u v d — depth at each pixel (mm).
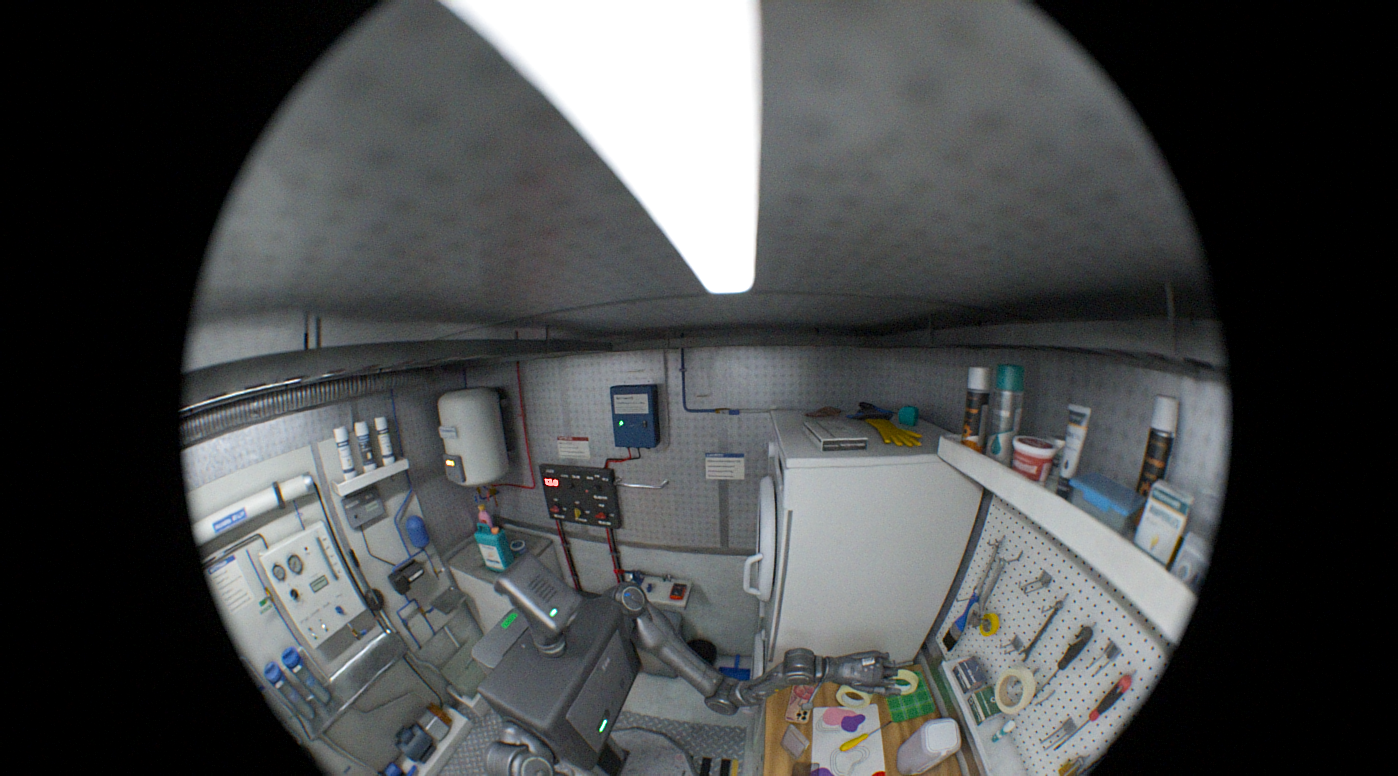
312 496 520
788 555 693
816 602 711
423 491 1206
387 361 309
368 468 806
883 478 624
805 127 97
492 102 58
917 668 678
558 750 278
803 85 69
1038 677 202
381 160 53
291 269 64
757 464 1396
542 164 112
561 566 1718
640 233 232
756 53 55
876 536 652
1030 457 310
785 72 63
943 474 599
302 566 357
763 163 132
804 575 699
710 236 148
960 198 122
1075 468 228
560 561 1709
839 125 91
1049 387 383
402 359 339
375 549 815
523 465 1603
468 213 136
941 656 599
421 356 379
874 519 645
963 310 492
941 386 858
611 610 600
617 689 526
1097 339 161
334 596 470
